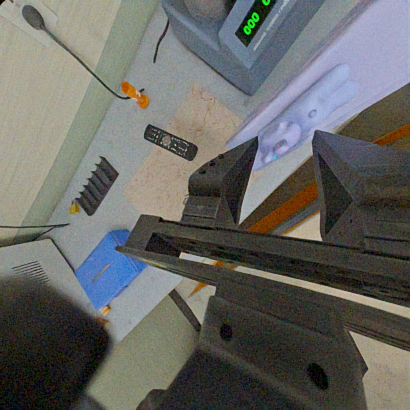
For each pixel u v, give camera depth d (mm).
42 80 435
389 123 981
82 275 552
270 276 412
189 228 78
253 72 326
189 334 1340
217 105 437
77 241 678
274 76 387
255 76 340
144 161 532
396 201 54
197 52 420
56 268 657
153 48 493
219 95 434
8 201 583
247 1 285
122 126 555
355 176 61
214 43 341
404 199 53
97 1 411
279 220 1011
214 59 380
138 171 543
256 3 284
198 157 465
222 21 332
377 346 351
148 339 1116
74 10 397
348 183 65
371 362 356
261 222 1062
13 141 480
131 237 86
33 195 622
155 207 528
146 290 567
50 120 498
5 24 350
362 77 92
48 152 552
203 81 447
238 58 307
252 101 407
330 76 88
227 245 67
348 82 88
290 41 345
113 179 578
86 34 432
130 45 505
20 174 547
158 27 483
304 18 327
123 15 455
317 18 356
